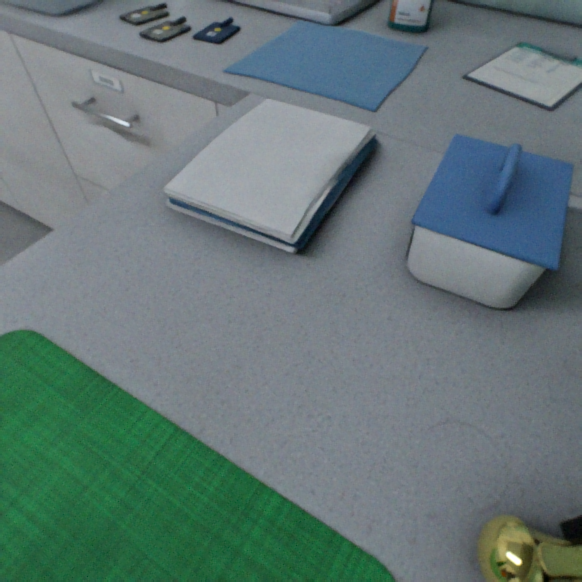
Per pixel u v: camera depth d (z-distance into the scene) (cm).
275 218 44.3
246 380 36.0
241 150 52.1
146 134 91.4
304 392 35.4
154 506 29.5
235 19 89.7
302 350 38.0
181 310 40.6
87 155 110.6
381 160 57.3
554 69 75.5
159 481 30.6
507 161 37.8
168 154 57.3
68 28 84.9
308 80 71.8
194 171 49.3
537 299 42.3
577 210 51.3
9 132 125.7
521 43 82.9
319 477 31.1
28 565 27.2
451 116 65.2
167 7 93.6
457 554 28.2
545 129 63.2
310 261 45.0
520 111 66.6
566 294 42.8
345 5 95.0
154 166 55.5
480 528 29.2
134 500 29.7
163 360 37.1
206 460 31.6
